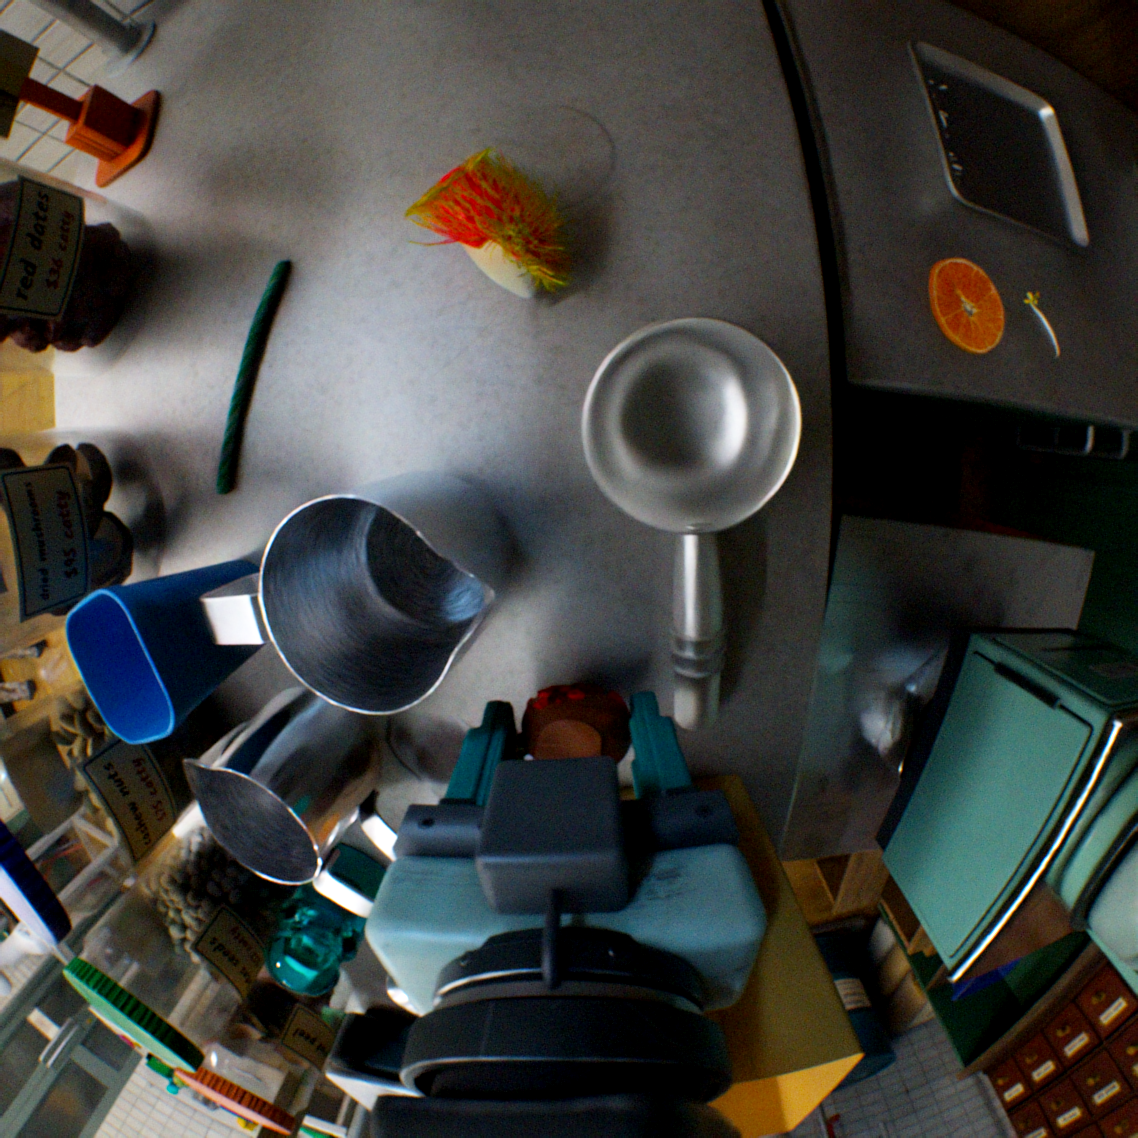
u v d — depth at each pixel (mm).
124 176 163
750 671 227
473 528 167
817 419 197
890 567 372
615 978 69
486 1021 57
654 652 226
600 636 224
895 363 224
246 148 166
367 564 219
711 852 102
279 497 214
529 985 66
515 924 86
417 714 239
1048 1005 457
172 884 208
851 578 376
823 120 188
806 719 233
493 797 102
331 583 190
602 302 189
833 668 396
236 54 145
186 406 203
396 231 182
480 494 199
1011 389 221
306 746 192
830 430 198
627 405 189
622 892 85
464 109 165
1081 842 165
